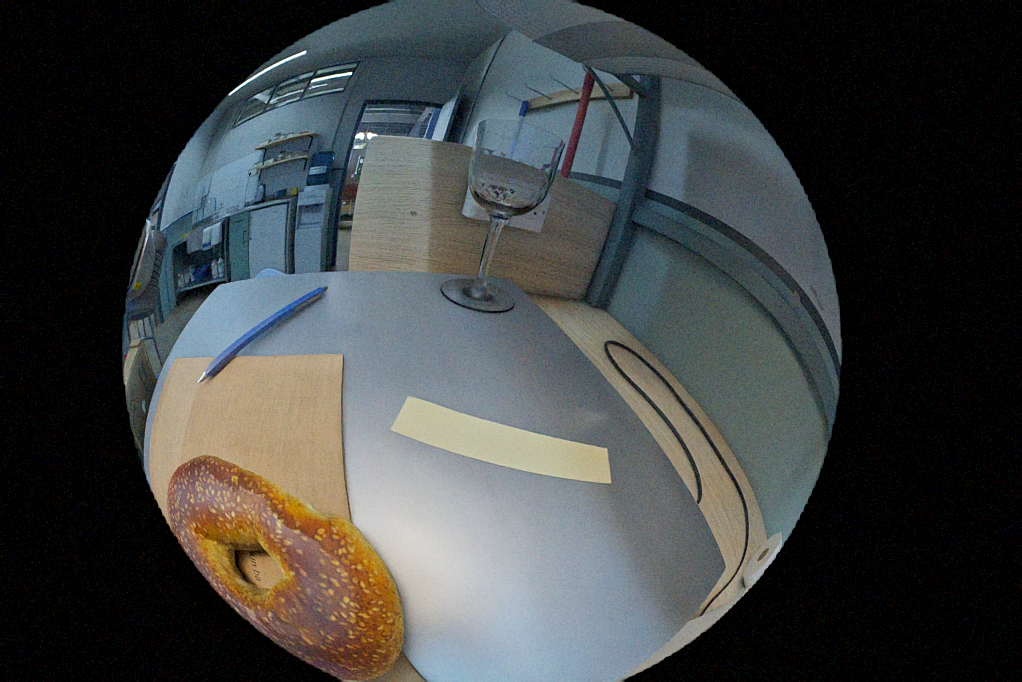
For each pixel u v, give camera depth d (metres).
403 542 0.068
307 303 0.165
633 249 0.457
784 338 0.142
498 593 0.057
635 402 0.288
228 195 1.193
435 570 0.062
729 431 0.251
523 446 0.119
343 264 2.606
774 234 0.118
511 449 0.116
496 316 0.222
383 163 0.265
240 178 1.173
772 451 0.136
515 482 0.102
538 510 0.091
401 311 0.193
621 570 0.064
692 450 0.228
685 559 0.058
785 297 0.130
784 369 0.141
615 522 0.087
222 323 0.120
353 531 0.053
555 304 0.483
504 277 0.454
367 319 0.174
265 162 1.200
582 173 0.547
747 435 0.208
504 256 0.428
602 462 0.117
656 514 0.089
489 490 0.096
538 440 0.124
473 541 0.075
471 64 1.274
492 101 0.965
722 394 0.279
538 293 0.501
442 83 1.508
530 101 0.641
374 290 0.212
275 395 0.095
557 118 0.568
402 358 0.151
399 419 0.115
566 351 0.203
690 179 0.268
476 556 0.070
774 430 0.145
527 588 0.059
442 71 1.364
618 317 0.518
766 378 0.184
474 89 1.207
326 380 0.115
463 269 0.418
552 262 0.466
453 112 1.287
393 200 0.308
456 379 0.148
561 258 0.467
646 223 0.382
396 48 0.772
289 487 0.064
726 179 0.181
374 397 0.121
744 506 0.126
